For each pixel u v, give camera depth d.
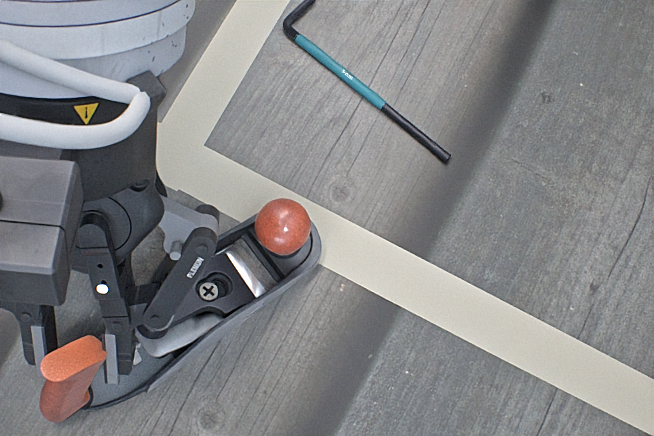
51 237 0.257
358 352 0.473
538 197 0.501
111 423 0.458
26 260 0.252
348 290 0.483
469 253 0.490
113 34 0.283
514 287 0.485
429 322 0.478
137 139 0.334
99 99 0.309
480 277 0.486
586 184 0.504
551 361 0.472
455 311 0.480
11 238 0.255
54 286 0.258
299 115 0.513
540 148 0.510
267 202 0.496
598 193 0.502
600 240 0.494
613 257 0.491
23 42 0.275
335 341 0.474
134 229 0.369
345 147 0.507
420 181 0.502
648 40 0.534
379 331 0.476
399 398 0.466
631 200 0.502
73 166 0.273
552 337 0.476
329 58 0.518
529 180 0.504
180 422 0.459
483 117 0.515
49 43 0.276
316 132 0.510
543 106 0.518
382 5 0.536
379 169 0.504
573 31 0.534
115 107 0.316
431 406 0.465
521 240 0.493
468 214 0.497
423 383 0.468
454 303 0.481
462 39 0.530
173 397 0.463
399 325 0.477
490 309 0.481
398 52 0.526
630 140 0.513
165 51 0.311
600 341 0.476
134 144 0.334
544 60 0.527
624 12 0.540
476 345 0.474
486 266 0.488
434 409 0.464
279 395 0.465
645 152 0.511
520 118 0.515
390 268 0.486
